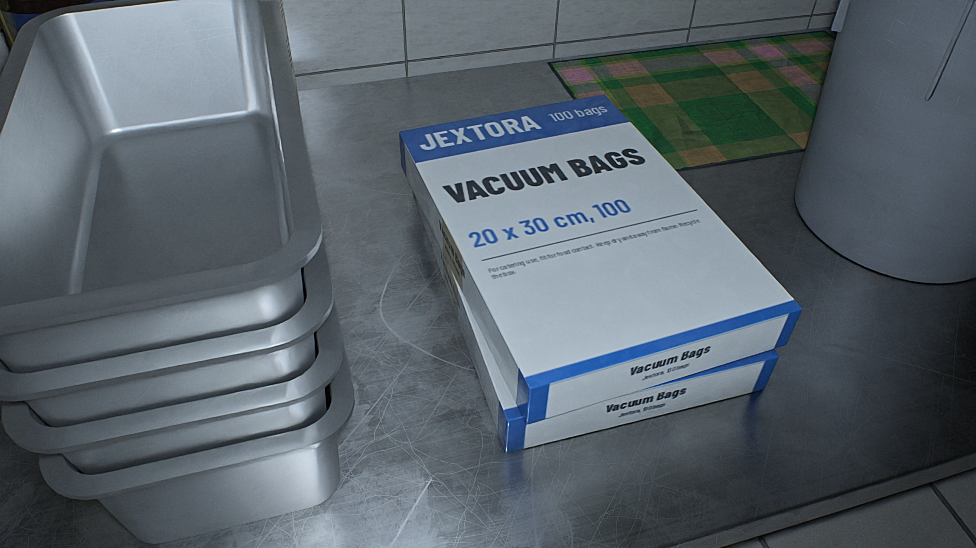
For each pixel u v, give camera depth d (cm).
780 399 55.8
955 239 61.1
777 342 53.7
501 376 52.0
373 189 74.0
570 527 48.1
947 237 61.1
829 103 64.2
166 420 36.6
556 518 48.5
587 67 92.9
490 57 96.4
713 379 53.2
